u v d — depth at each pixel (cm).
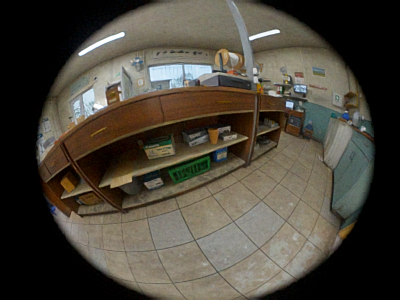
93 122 22.7
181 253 32.7
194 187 86.6
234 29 69.1
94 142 26.5
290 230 32.4
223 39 123.6
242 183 89.4
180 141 92.4
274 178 86.6
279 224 41.8
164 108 40.0
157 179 74.5
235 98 55.3
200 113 50.1
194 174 89.4
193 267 22.1
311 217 31.0
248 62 49.7
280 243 26.6
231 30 75.3
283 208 53.2
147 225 50.8
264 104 71.8
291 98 182.3
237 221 54.8
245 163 105.0
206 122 117.8
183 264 23.9
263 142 134.5
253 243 35.1
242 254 28.9
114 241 23.8
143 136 88.6
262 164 110.8
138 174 52.5
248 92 56.9
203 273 17.3
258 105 71.0
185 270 19.1
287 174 86.5
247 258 24.8
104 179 44.3
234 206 67.8
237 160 108.1
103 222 35.9
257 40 96.6
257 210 59.7
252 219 53.6
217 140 86.9
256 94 61.5
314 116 137.2
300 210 43.5
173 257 28.6
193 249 36.4
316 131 145.8
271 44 92.7
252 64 48.2
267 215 52.9
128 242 29.8
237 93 54.0
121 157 73.7
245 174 100.1
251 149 97.6
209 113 52.6
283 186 74.1
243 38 32.6
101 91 117.0
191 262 26.1
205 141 85.9
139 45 83.5
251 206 64.5
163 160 64.6
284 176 85.5
